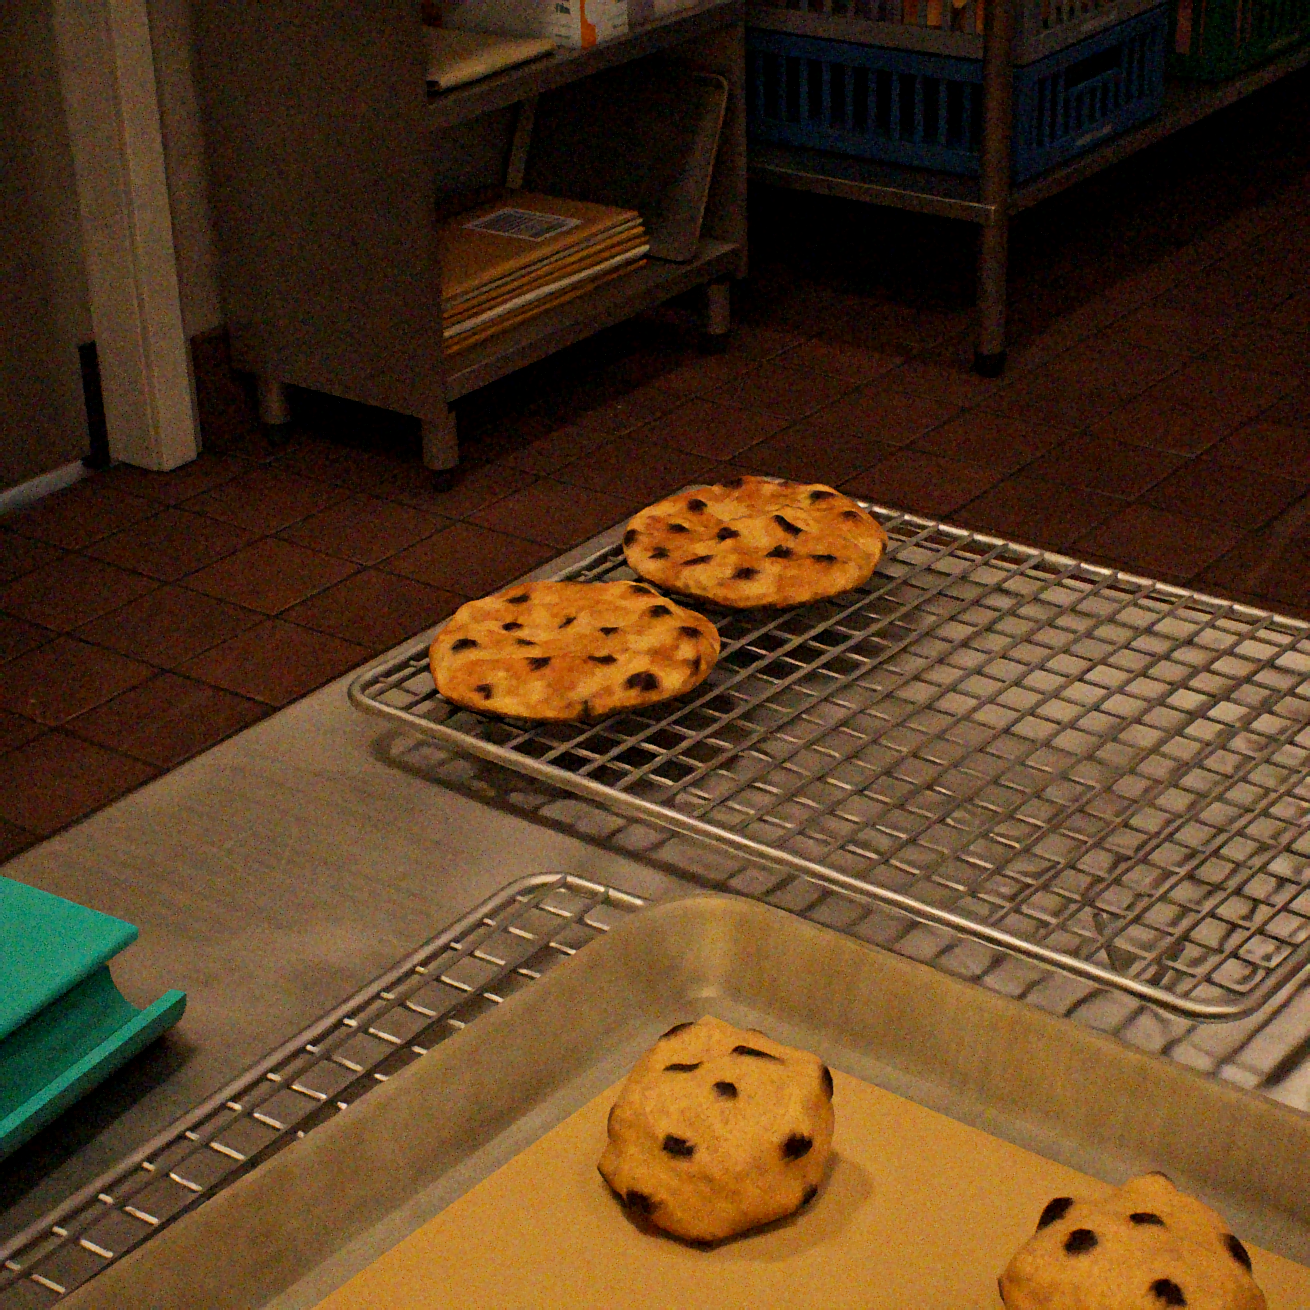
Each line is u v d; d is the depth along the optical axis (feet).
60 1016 2.259
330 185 10.672
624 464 11.250
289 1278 1.880
